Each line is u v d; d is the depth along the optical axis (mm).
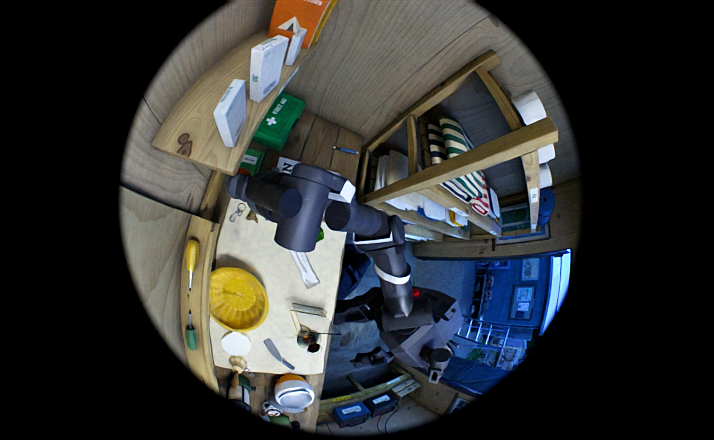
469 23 189
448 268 2513
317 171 205
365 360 656
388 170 785
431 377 263
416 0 185
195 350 180
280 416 246
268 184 184
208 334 231
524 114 238
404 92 538
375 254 420
